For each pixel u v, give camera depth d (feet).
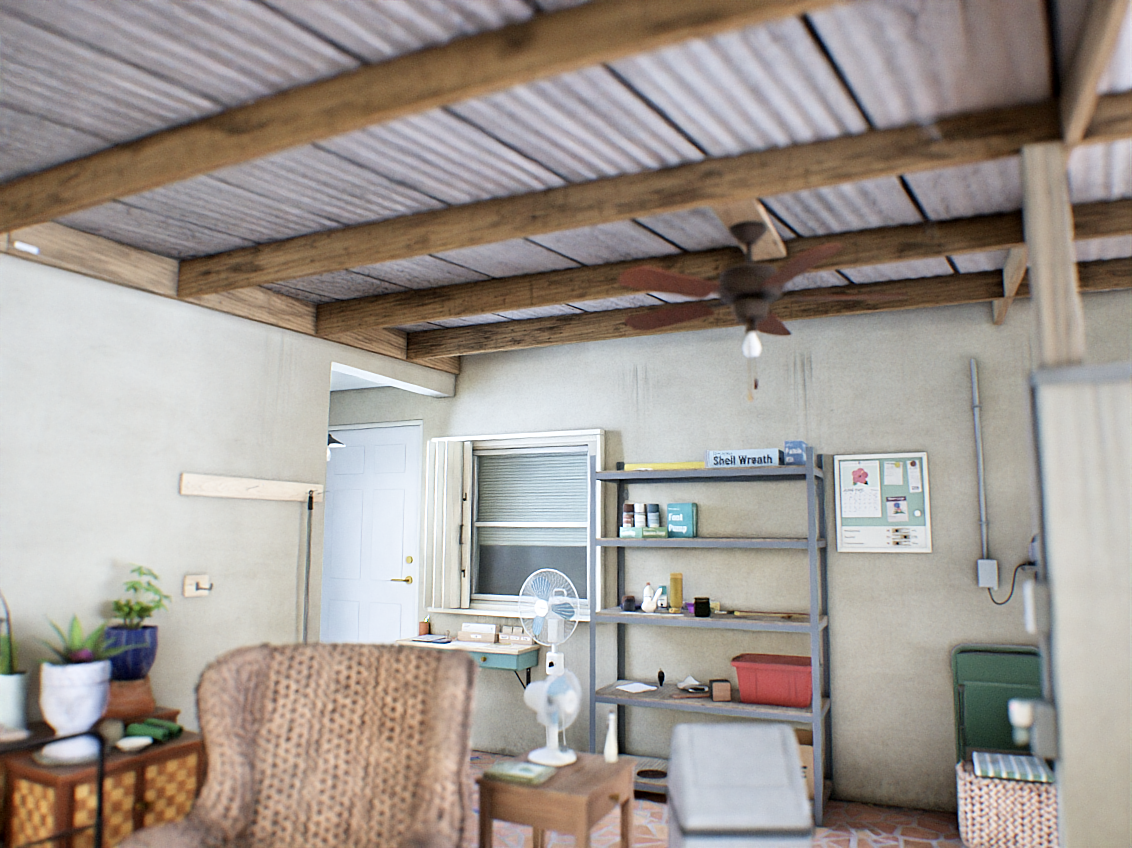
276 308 12.634
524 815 8.321
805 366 14.398
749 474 13.123
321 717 7.586
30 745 6.628
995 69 5.969
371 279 12.015
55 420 9.343
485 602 16.622
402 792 7.190
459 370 17.605
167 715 9.559
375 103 5.917
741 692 13.017
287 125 6.304
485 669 16.422
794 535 14.103
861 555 13.574
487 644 15.817
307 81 6.223
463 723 6.969
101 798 7.184
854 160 7.106
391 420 18.286
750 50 5.800
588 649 15.504
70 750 7.762
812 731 13.245
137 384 10.403
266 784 7.305
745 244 8.953
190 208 8.951
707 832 6.623
